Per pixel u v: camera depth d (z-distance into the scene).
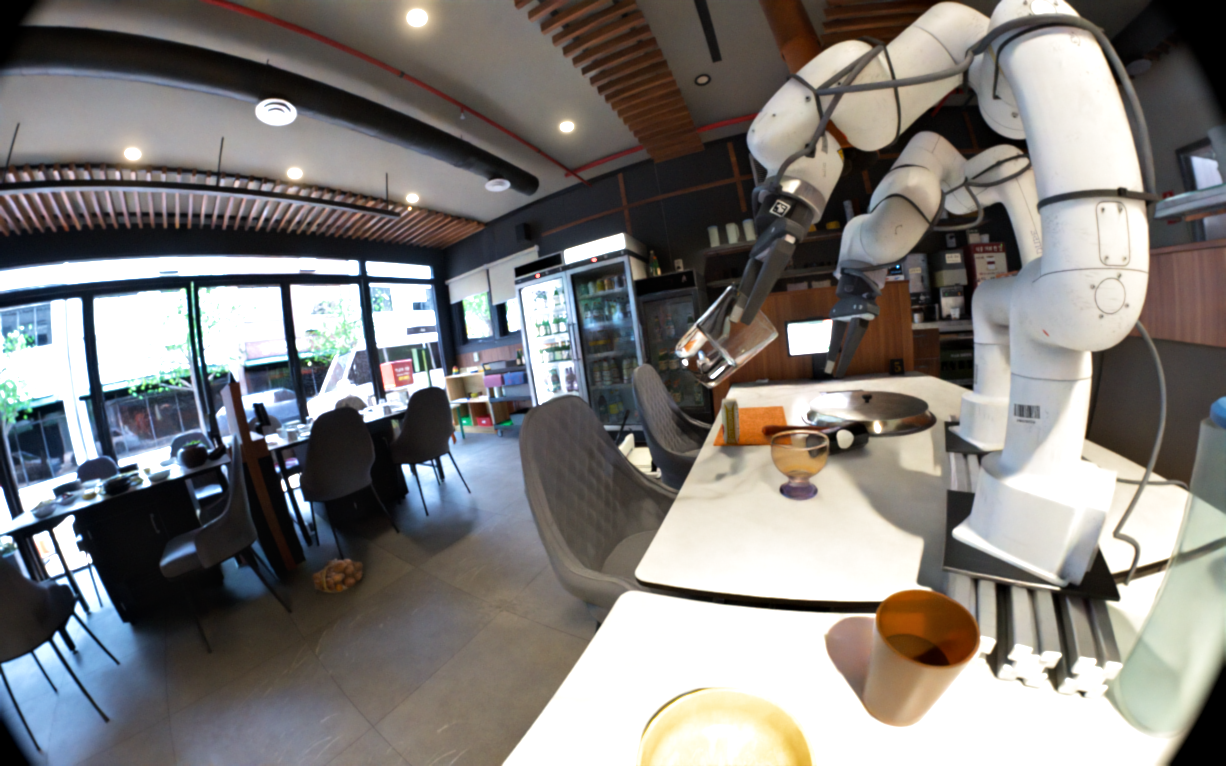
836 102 0.199
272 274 2.598
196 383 1.957
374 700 0.718
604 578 0.603
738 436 0.762
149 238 1.451
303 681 0.725
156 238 1.511
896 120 0.213
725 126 2.492
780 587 0.306
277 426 2.292
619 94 1.919
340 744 0.537
